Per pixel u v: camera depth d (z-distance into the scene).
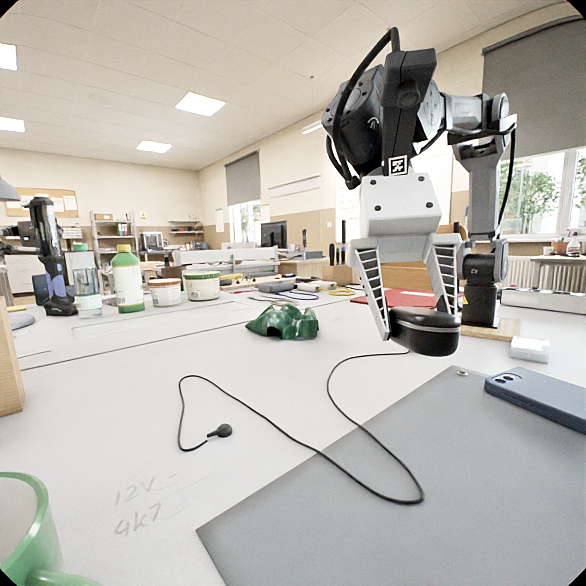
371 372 0.459
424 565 0.181
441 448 0.284
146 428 0.332
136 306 0.926
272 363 0.505
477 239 0.612
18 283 5.941
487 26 2.932
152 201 7.891
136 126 5.188
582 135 2.573
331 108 0.303
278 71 3.656
